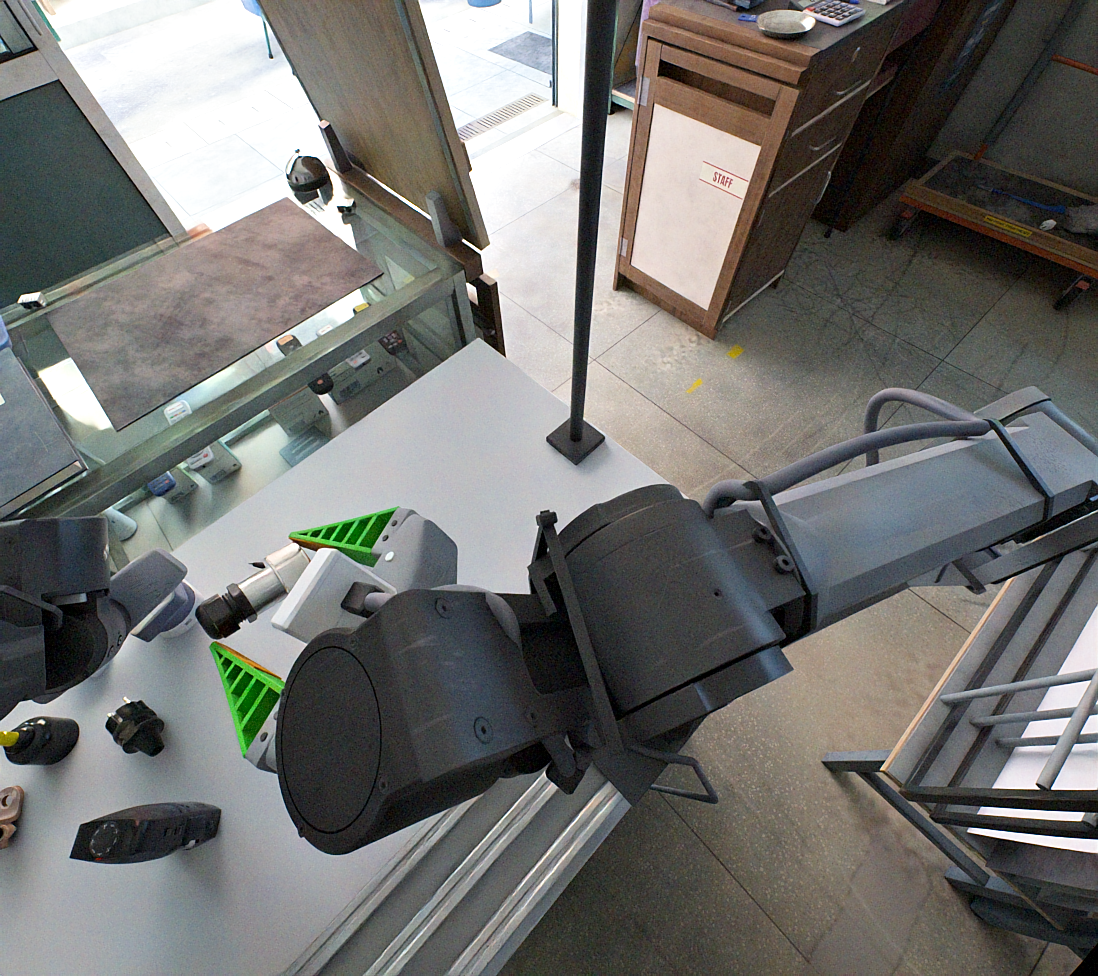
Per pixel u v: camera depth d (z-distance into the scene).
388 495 0.681
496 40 3.542
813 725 1.262
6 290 1.685
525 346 1.992
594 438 0.696
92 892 0.474
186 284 0.843
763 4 1.313
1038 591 1.107
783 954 1.050
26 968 0.446
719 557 0.158
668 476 1.655
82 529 0.337
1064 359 1.811
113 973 0.443
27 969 0.445
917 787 0.898
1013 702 1.002
